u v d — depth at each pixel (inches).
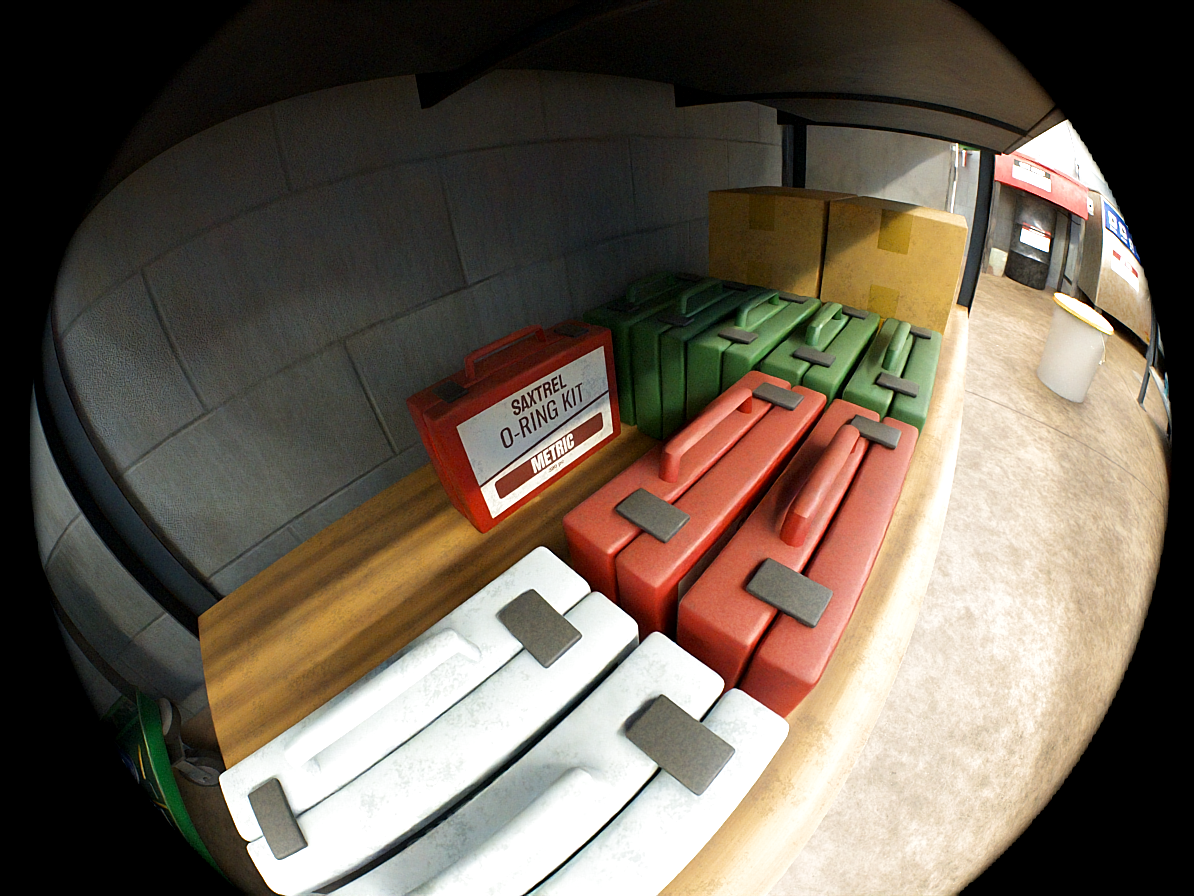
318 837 4.38
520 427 18.35
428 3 5.25
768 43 9.88
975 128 15.31
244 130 10.80
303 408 18.51
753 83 17.01
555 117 21.79
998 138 15.15
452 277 22.05
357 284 18.27
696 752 5.58
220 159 10.66
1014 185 57.57
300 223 14.91
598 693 6.82
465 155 19.22
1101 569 15.98
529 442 19.11
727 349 17.15
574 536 10.30
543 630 7.74
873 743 14.49
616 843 4.69
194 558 15.70
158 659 14.16
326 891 3.93
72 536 9.04
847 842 11.11
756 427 12.57
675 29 9.13
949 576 20.52
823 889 9.59
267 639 14.81
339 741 6.04
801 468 10.83
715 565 8.78
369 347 20.10
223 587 17.37
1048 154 50.79
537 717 6.59
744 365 16.72
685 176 32.63
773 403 13.37
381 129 15.46
